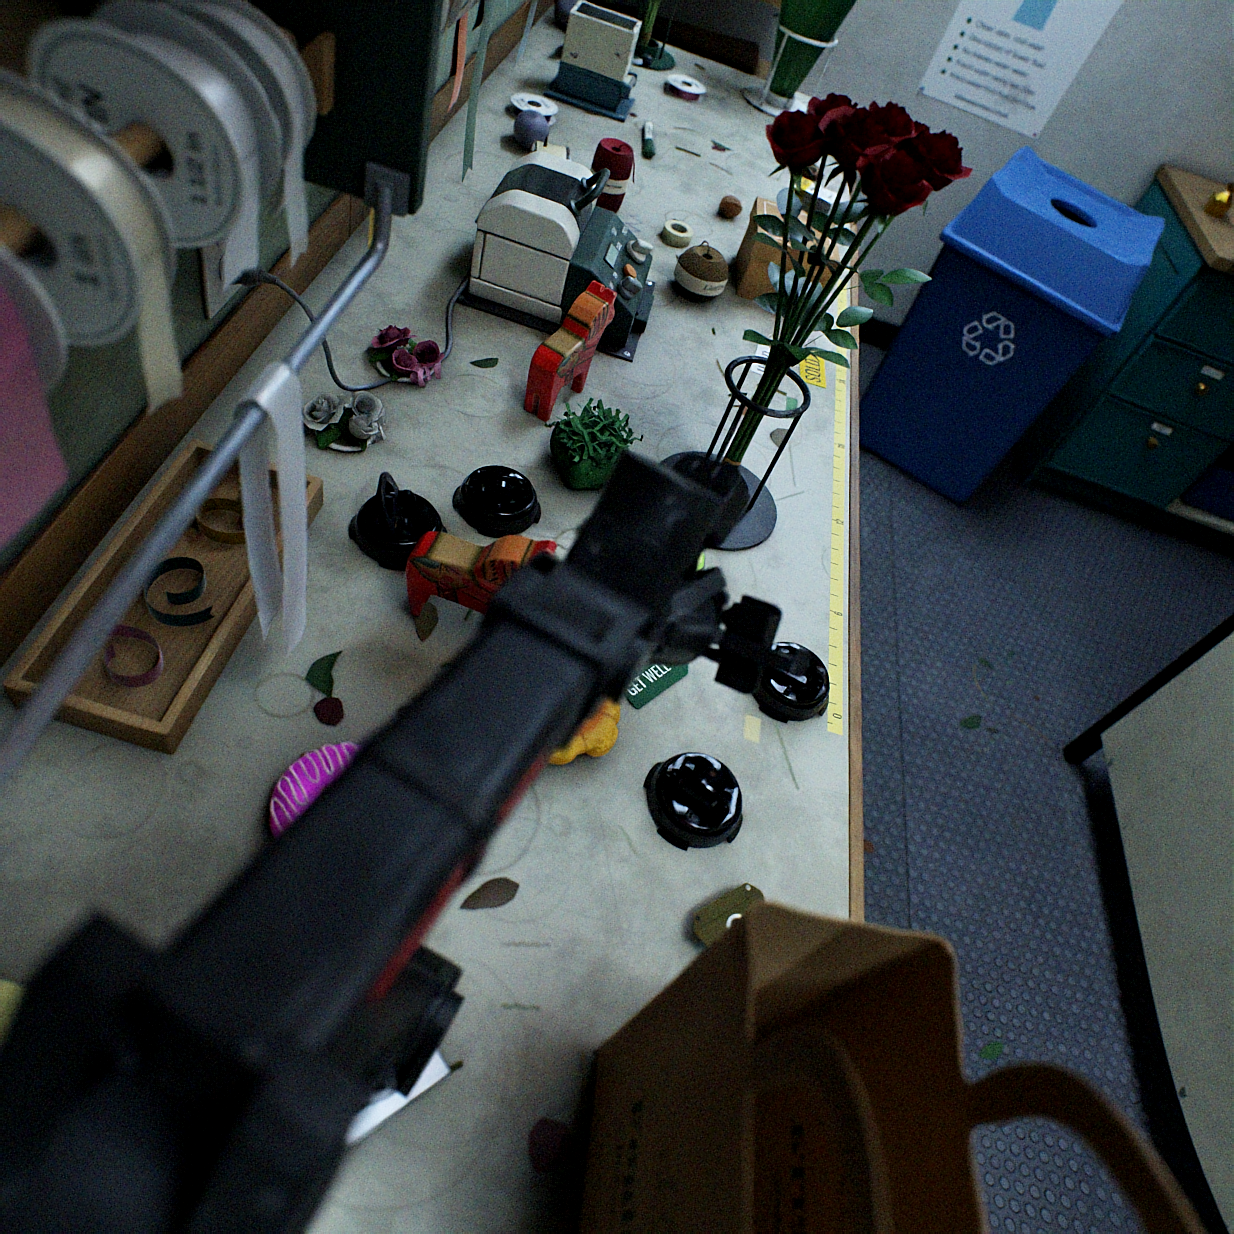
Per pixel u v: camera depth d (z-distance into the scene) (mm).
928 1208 372
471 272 1112
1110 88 2435
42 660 660
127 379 744
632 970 662
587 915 679
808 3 1682
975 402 2454
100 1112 231
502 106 1523
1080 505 2881
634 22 1557
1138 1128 1621
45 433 364
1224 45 2353
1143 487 2751
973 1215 344
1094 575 2661
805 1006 515
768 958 453
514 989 631
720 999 406
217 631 705
